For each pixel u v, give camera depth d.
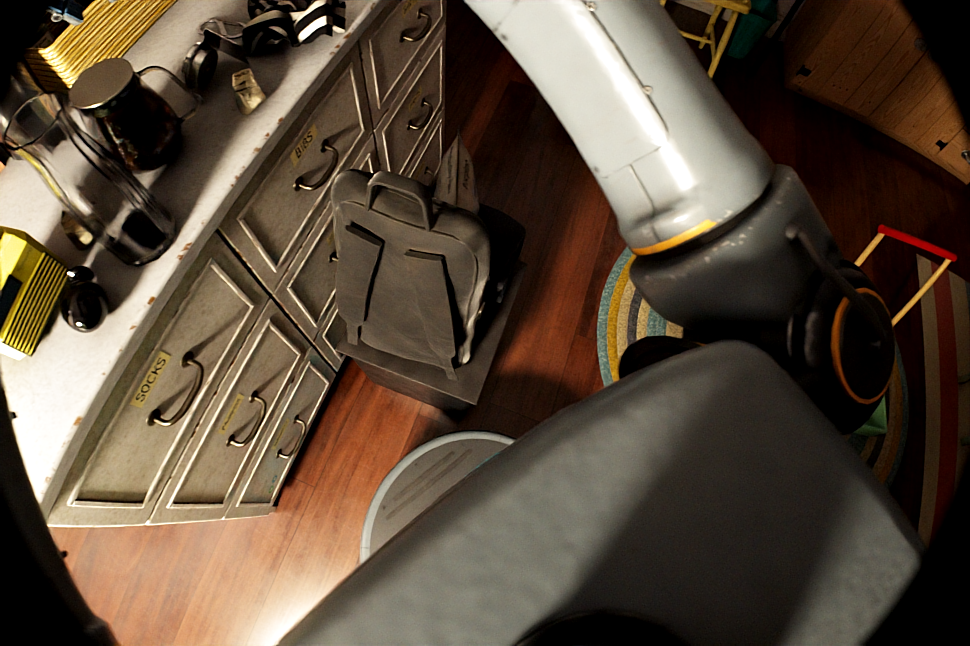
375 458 1.279
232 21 0.672
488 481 0.146
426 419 1.334
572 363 1.437
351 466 1.266
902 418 1.436
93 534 1.118
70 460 0.419
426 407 1.348
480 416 1.349
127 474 0.540
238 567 1.133
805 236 0.208
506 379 1.400
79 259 0.490
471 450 1.060
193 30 0.660
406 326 0.832
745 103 2.009
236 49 0.584
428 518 0.144
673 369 0.164
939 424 1.432
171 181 0.541
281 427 1.006
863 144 1.990
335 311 1.086
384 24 0.793
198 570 1.118
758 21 1.922
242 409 0.801
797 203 0.218
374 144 0.961
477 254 0.624
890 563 0.136
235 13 0.680
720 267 0.211
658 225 0.227
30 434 0.406
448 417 1.341
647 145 0.216
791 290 0.212
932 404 1.463
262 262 0.706
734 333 0.249
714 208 0.211
